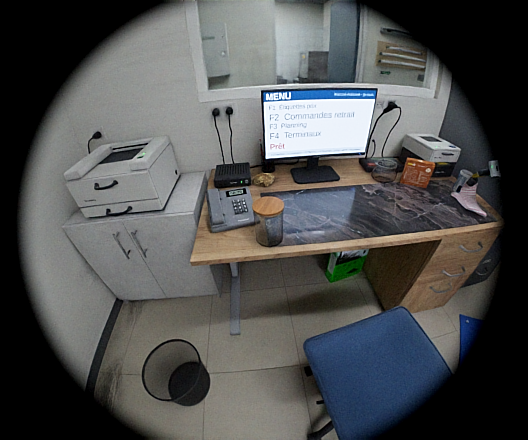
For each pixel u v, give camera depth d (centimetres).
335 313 128.6
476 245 84.4
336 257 130.8
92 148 113.4
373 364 65.7
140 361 110.2
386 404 55.2
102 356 110.1
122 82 94.8
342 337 73.5
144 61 90.4
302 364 107.2
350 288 141.6
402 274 106.3
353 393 59.0
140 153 89.3
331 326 122.4
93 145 112.4
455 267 93.4
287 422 86.9
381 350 69.2
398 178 108.8
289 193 101.3
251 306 135.7
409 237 74.2
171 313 133.9
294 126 97.8
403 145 119.1
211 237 80.1
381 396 57.4
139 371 105.8
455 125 109.1
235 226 82.4
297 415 89.0
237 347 116.1
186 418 88.9
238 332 119.2
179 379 102.9
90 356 101.2
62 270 93.5
